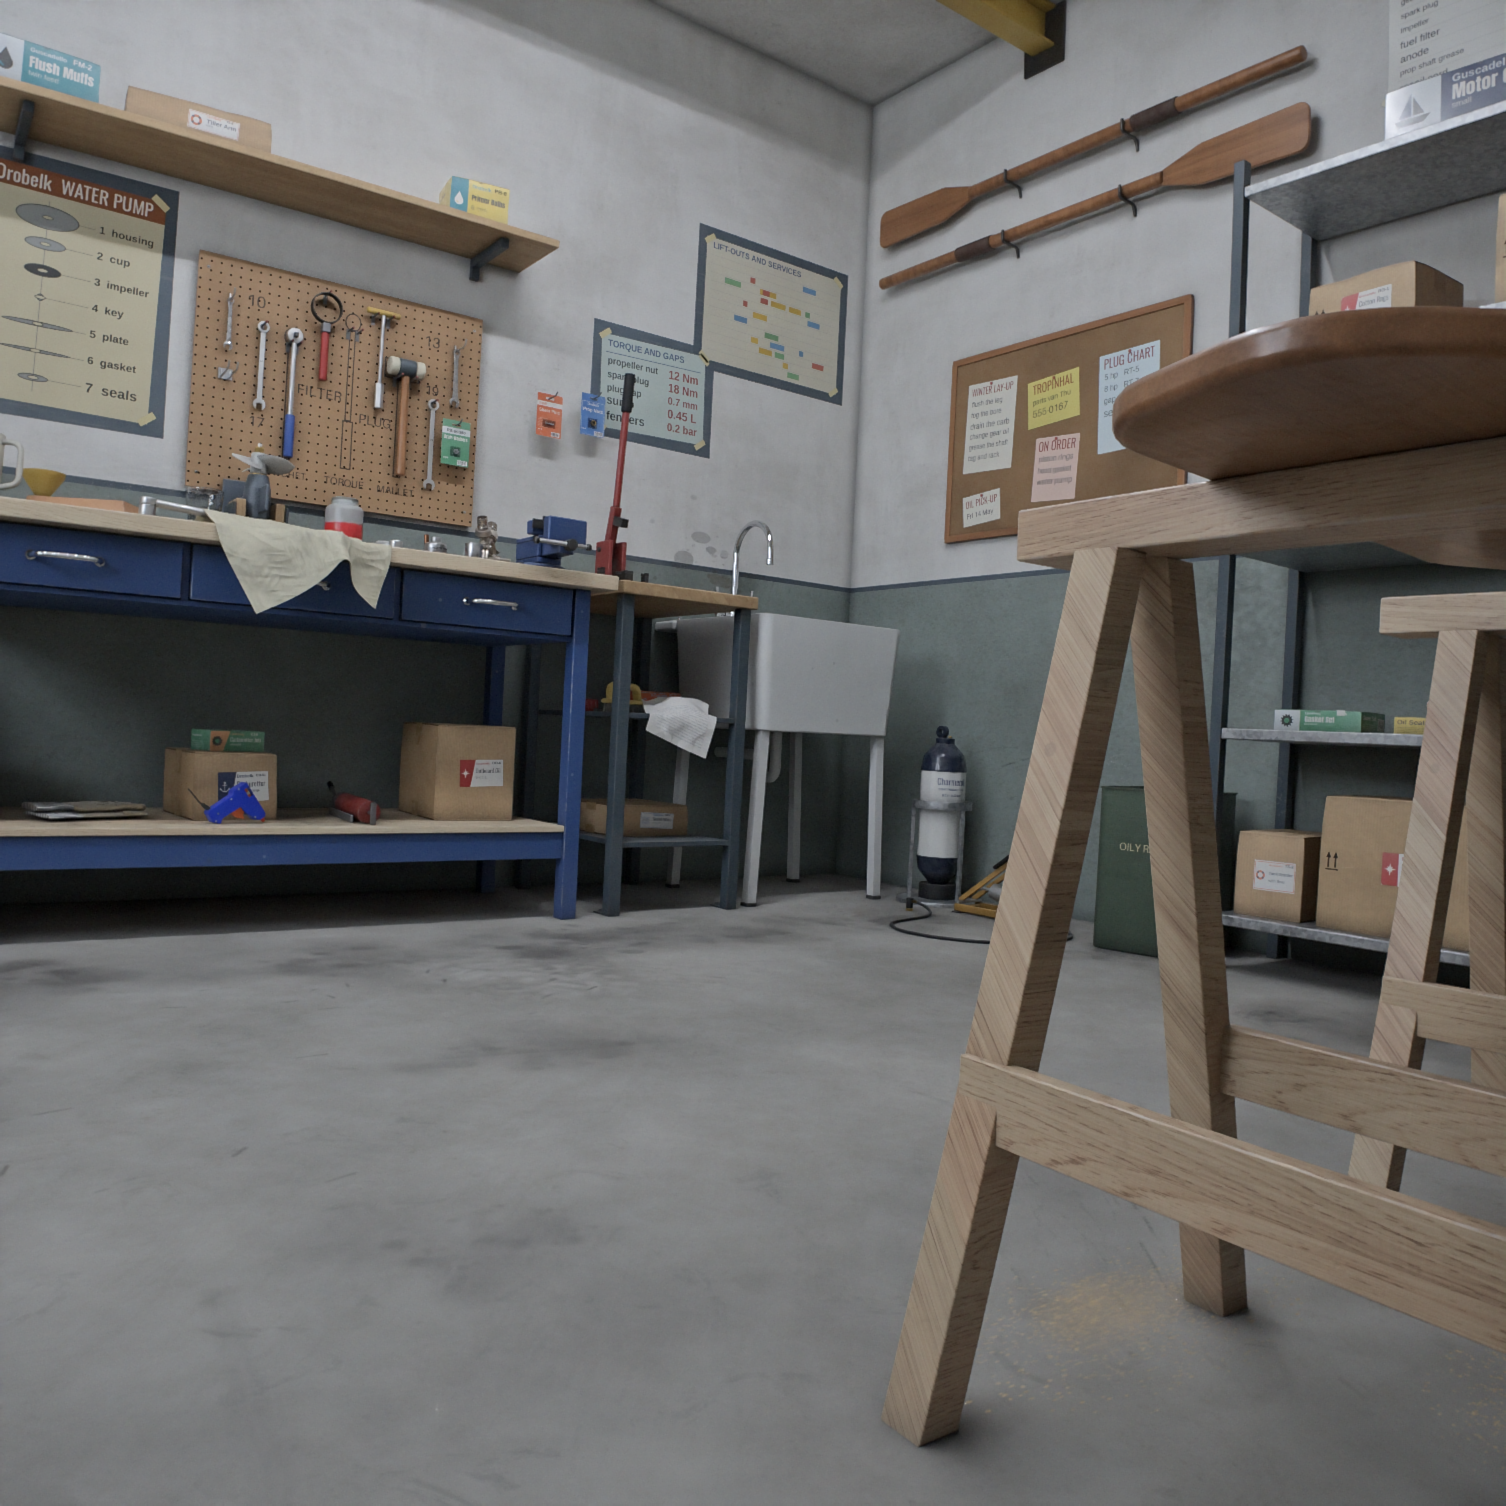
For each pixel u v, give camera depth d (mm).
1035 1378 947
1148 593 980
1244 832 2794
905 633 4190
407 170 3354
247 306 3093
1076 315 3622
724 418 4058
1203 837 1005
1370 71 2888
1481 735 1408
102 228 2893
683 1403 889
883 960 2750
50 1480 743
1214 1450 851
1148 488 3386
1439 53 2749
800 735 4103
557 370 3672
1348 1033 2210
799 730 3551
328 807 3310
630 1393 899
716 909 3406
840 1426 868
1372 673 2868
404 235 3323
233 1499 741
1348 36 2934
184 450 3040
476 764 3092
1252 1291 1117
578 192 3684
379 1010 2040
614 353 3789
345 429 3266
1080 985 2563
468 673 3543
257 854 2630
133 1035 1790
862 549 4385
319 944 2585
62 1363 882
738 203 4051
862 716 3695
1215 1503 788
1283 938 3033
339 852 2741
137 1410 830
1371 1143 1278
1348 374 614
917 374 4177
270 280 3124
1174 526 899
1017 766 3766
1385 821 2518
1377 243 2874
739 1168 1389
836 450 4363
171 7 2954
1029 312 3773
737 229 4054
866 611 4357
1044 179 3734
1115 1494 796
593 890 3665
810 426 4285
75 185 2850
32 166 2791
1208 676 3232
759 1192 1319
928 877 3764
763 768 3495
